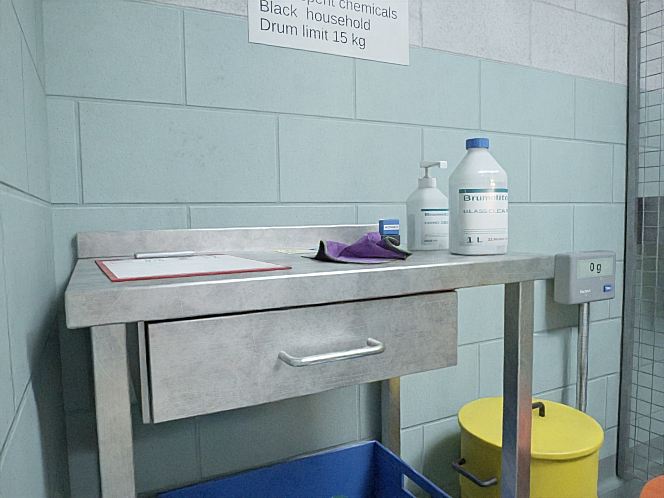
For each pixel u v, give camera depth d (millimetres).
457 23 1279
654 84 1688
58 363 852
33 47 693
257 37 1037
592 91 1538
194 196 1000
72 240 904
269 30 1048
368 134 1176
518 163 1407
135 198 949
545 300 1493
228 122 1023
